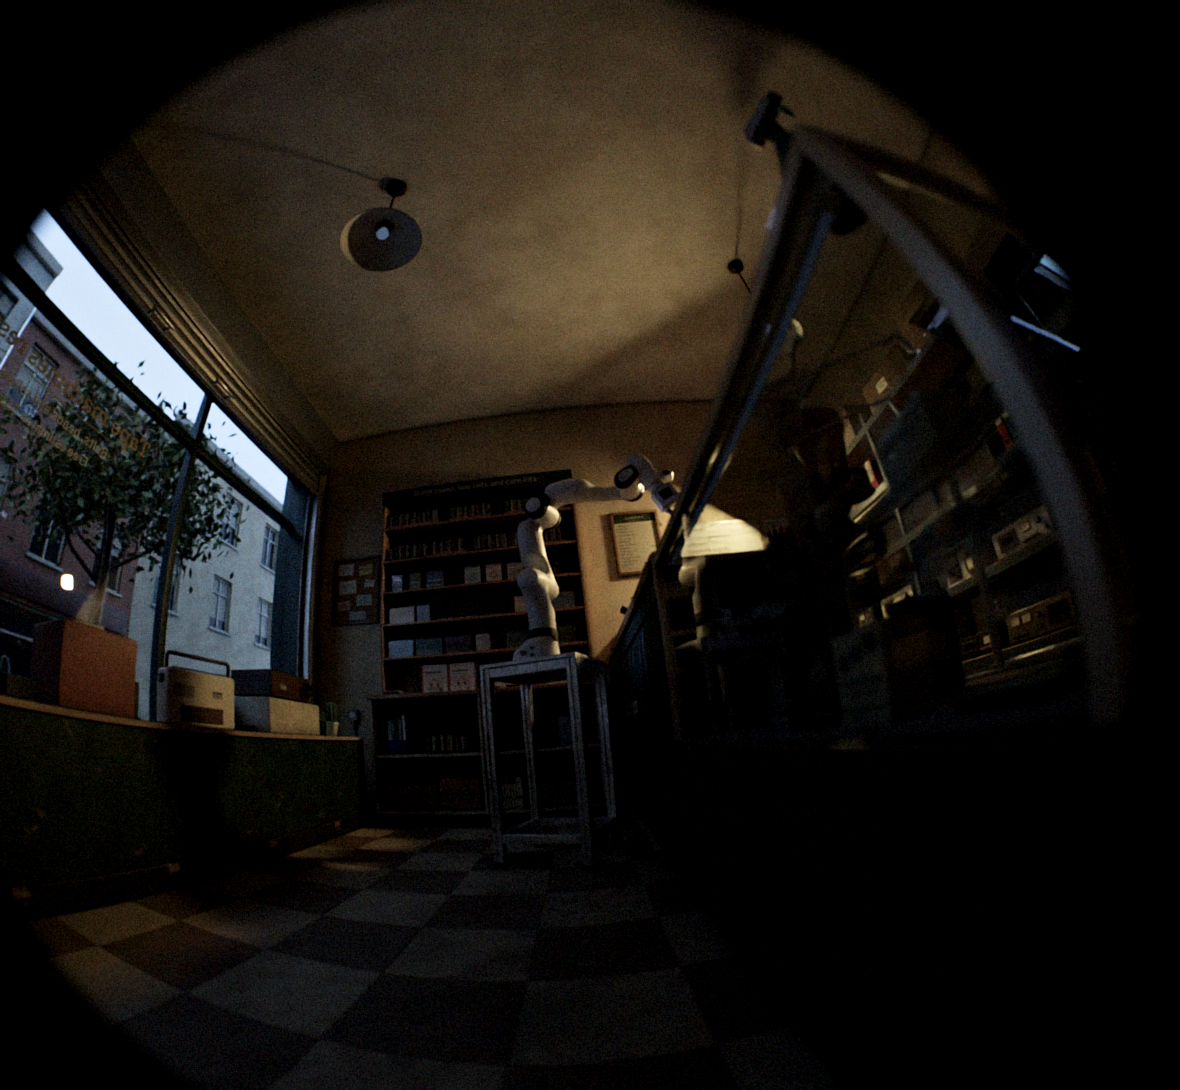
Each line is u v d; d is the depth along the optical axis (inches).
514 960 32.57
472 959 32.88
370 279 88.61
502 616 120.95
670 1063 15.75
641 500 133.05
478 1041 19.89
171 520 77.66
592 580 127.59
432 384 127.75
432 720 120.01
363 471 143.72
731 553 49.92
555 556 129.90
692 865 37.11
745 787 24.67
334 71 38.61
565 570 128.56
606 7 31.34
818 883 14.75
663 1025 19.97
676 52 39.06
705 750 34.19
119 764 36.72
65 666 32.58
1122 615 3.55
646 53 40.14
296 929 35.92
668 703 50.48
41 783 24.83
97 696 36.52
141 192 40.16
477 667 123.06
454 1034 20.64
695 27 33.04
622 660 92.40
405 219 59.90
